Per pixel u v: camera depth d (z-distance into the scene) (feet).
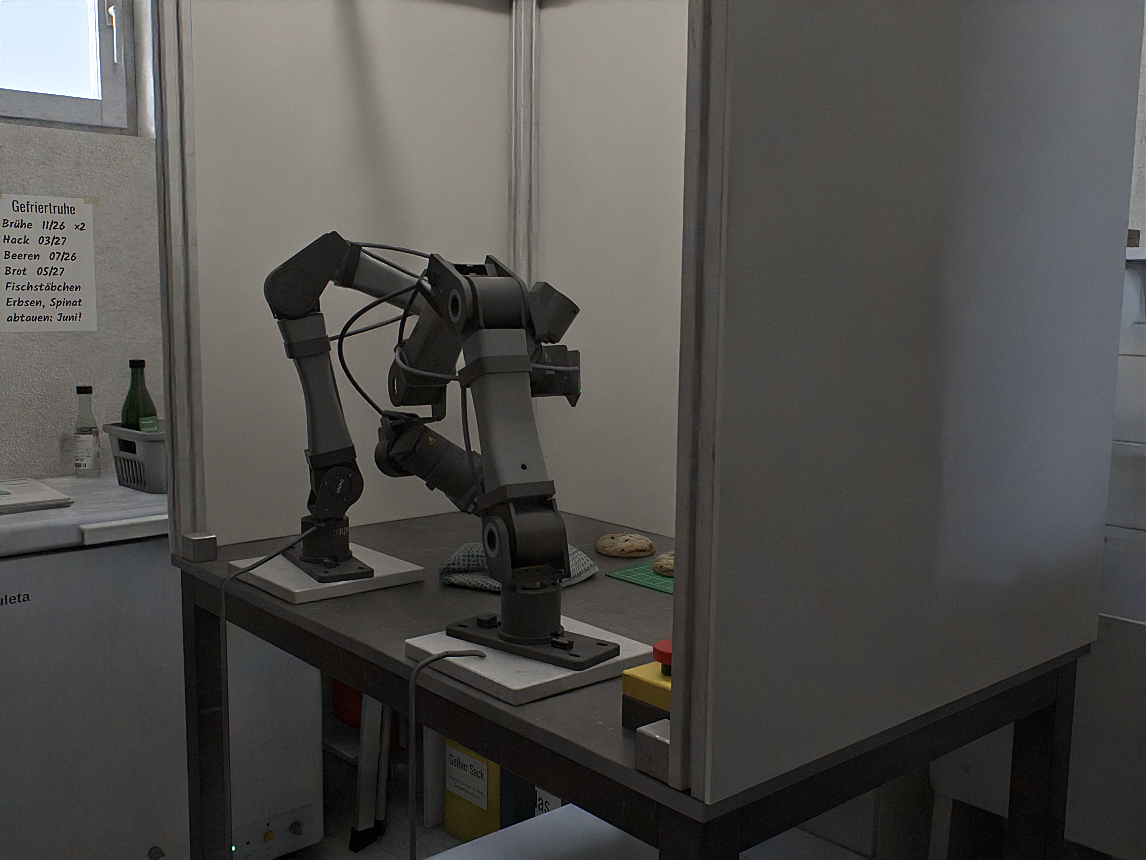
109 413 8.785
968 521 3.608
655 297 5.973
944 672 3.611
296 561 5.068
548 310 5.205
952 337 3.428
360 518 6.218
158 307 8.958
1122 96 3.990
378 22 5.963
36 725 6.875
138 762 7.338
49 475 8.529
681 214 5.788
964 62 3.309
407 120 6.142
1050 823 4.364
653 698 3.299
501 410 4.045
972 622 3.694
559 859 5.370
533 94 6.520
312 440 4.922
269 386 5.780
